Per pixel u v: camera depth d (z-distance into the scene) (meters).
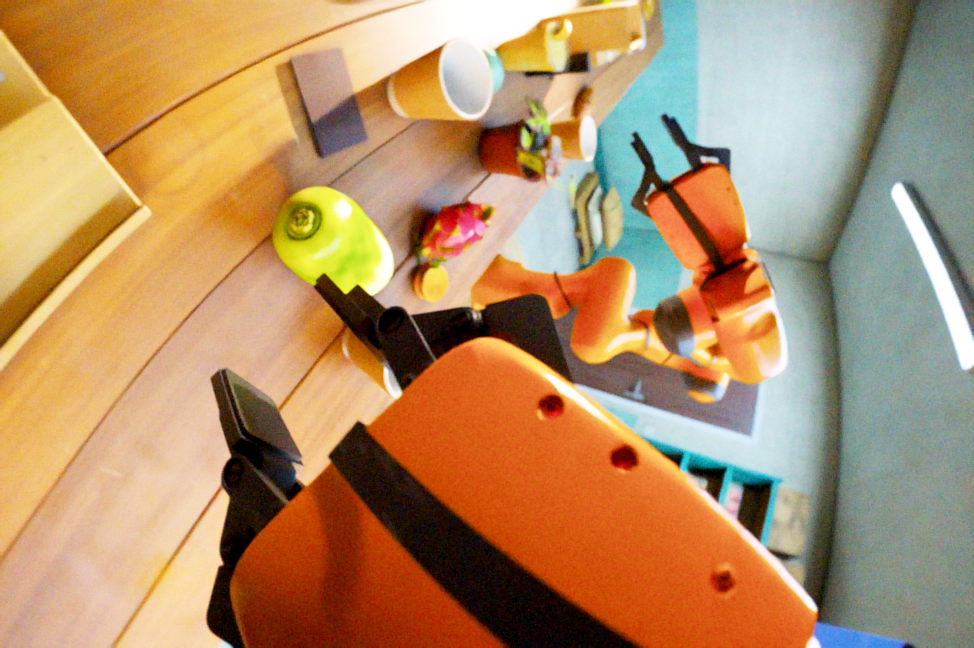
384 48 0.373
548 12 0.654
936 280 1.024
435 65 0.329
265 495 0.076
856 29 1.384
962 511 0.645
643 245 3.753
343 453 0.072
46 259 0.126
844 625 0.980
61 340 0.173
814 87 1.849
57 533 0.165
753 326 0.350
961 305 0.847
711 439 2.208
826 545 1.445
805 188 2.457
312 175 0.351
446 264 0.584
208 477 0.302
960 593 0.519
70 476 0.180
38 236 0.120
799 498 1.528
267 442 0.095
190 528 0.285
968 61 0.764
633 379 2.754
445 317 0.107
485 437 0.067
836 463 1.727
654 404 2.552
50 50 0.120
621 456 0.060
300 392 0.397
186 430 0.279
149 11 0.165
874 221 1.845
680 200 0.337
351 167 0.392
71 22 0.123
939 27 0.905
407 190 0.475
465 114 0.406
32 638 0.130
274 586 0.054
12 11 0.092
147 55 0.178
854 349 1.941
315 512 0.064
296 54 0.288
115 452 0.216
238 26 0.230
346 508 0.063
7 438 0.137
